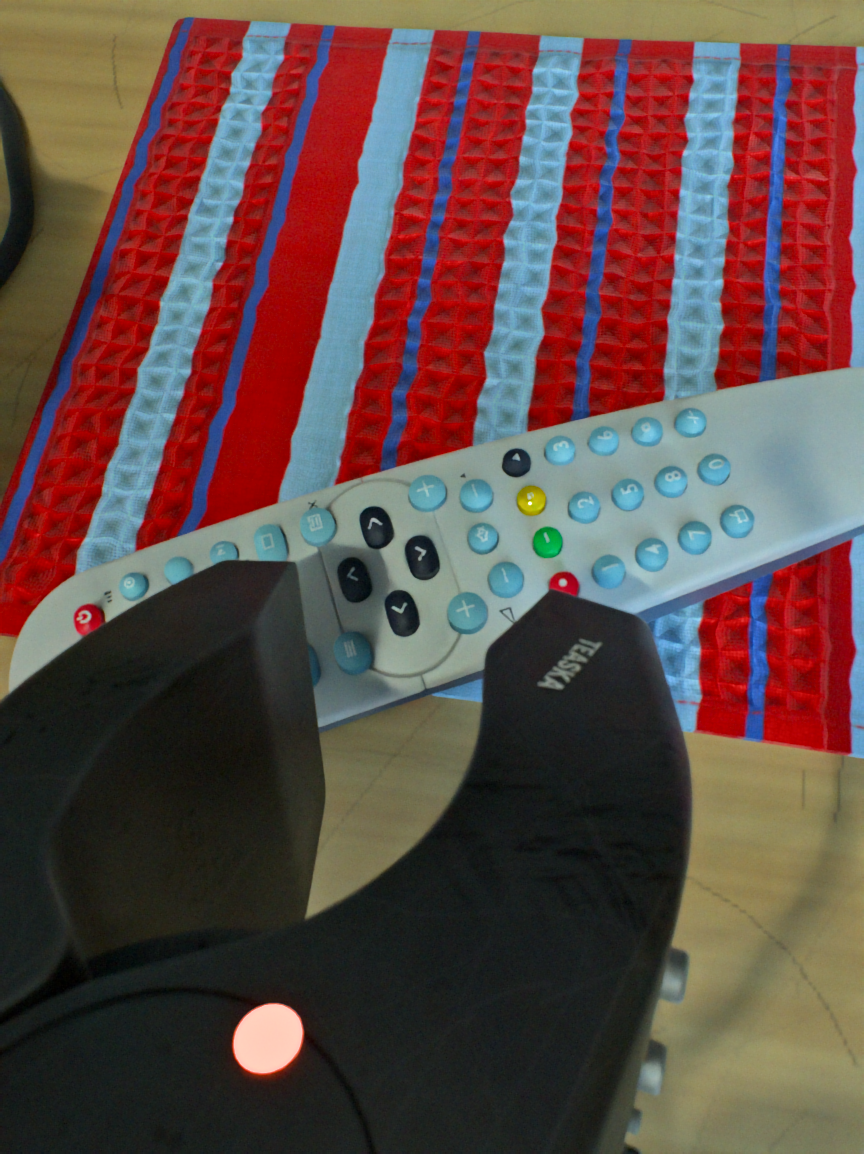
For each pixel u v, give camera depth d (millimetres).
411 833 197
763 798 195
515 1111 67
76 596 200
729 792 196
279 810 144
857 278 238
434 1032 71
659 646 205
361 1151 65
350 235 254
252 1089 68
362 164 264
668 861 86
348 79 276
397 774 202
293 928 79
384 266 250
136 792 107
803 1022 179
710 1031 179
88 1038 71
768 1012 180
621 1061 71
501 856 85
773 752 198
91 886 97
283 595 140
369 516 191
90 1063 70
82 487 230
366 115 271
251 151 268
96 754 97
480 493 191
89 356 245
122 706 104
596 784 94
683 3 283
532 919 80
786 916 186
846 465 194
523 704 106
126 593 194
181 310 249
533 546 189
